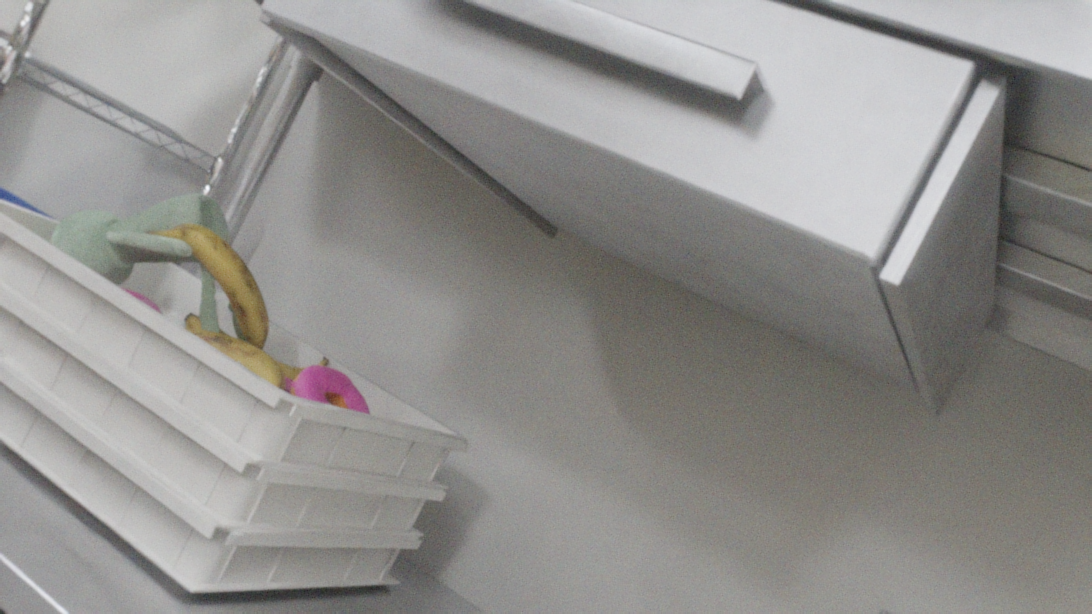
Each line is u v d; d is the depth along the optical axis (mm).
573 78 672
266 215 1726
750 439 1340
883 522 1258
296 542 1037
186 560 959
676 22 650
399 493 1167
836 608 1262
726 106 626
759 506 1321
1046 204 760
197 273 1626
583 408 1440
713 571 1329
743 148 617
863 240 580
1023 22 555
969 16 566
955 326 898
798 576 1287
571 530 1415
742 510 1328
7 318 1110
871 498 1269
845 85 600
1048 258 954
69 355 1064
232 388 973
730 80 592
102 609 842
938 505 1237
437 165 1608
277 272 1695
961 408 1246
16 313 1087
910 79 585
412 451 1177
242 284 1197
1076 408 1197
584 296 1469
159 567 976
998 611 1192
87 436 1017
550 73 680
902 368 980
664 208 789
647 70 652
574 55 675
